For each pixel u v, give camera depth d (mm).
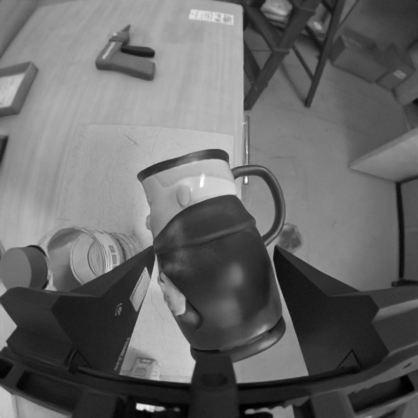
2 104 283
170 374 259
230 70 350
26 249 85
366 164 1157
